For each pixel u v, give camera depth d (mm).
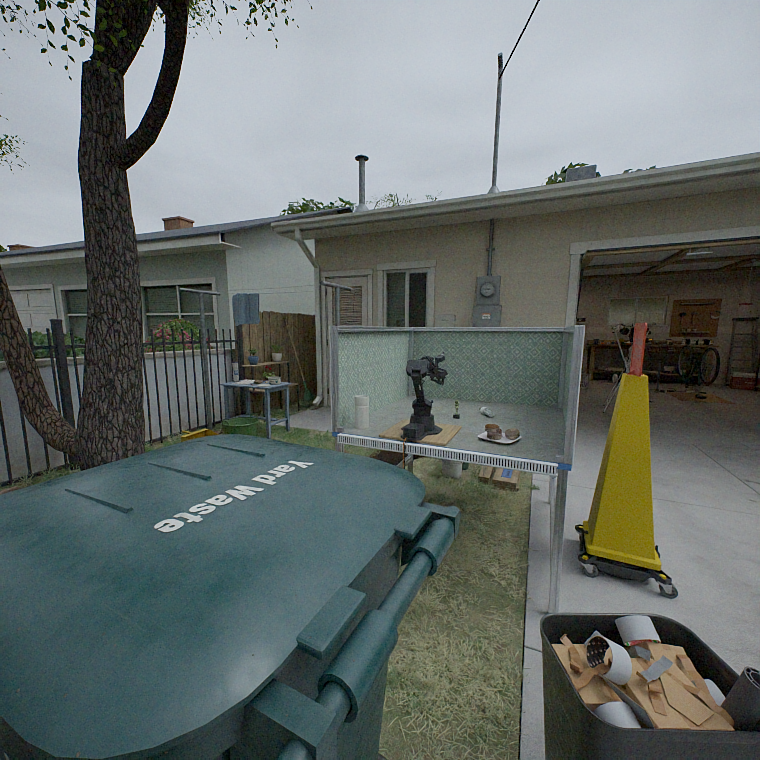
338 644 527
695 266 4898
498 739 1185
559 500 1569
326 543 493
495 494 2821
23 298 10049
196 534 481
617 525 1883
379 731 761
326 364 5873
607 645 923
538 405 2684
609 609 1709
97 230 2492
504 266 4668
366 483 659
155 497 585
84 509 550
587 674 872
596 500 2011
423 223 4800
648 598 1784
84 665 328
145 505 560
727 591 1847
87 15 1837
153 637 343
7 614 387
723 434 4551
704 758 755
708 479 3192
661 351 8561
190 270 7546
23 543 480
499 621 1647
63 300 9311
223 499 575
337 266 5580
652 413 5638
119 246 2554
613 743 753
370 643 393
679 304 8790
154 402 4280
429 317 5112
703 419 5290
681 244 3594
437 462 3563
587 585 1862
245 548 456
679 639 995
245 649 349
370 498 614
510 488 2933
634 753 751
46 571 429
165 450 823
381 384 2545
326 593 432
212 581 404
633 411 1836
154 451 832
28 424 3265
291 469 696
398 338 2779
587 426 4862
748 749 753
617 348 9354
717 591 1845
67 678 322
